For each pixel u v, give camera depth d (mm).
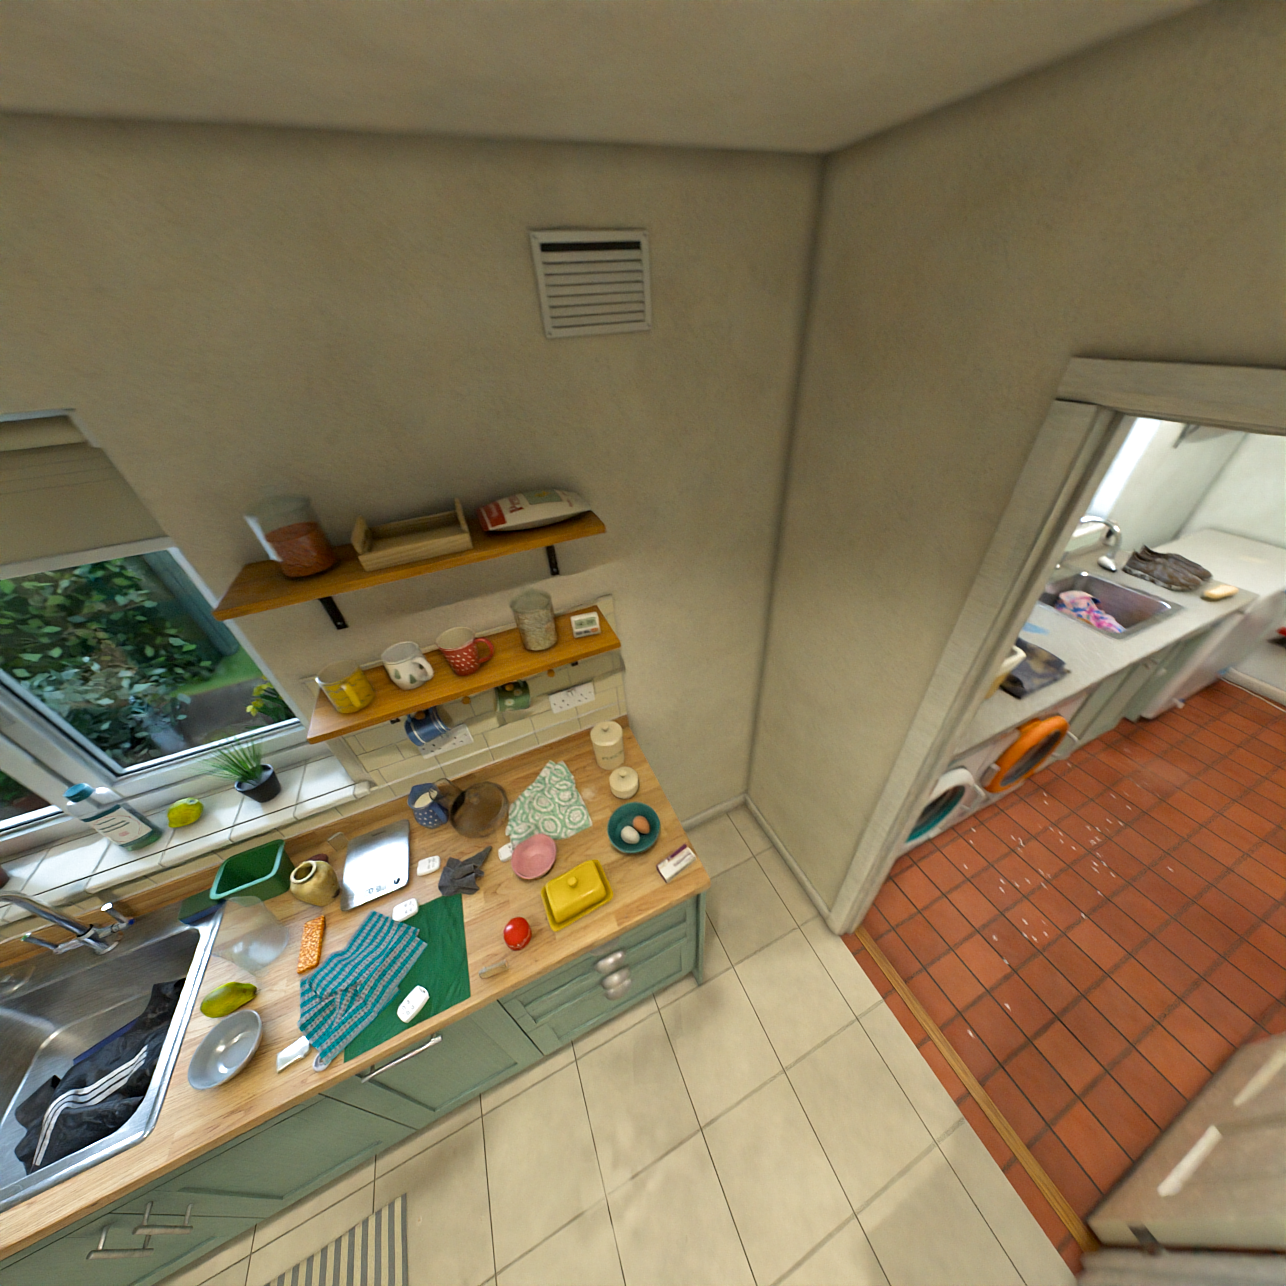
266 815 1228
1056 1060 1519
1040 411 733
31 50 442
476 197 767
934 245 807
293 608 987
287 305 742
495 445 982
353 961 1058
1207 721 2616
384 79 538
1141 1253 1102
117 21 409
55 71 478
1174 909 1858
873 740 1323
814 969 1760
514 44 485
